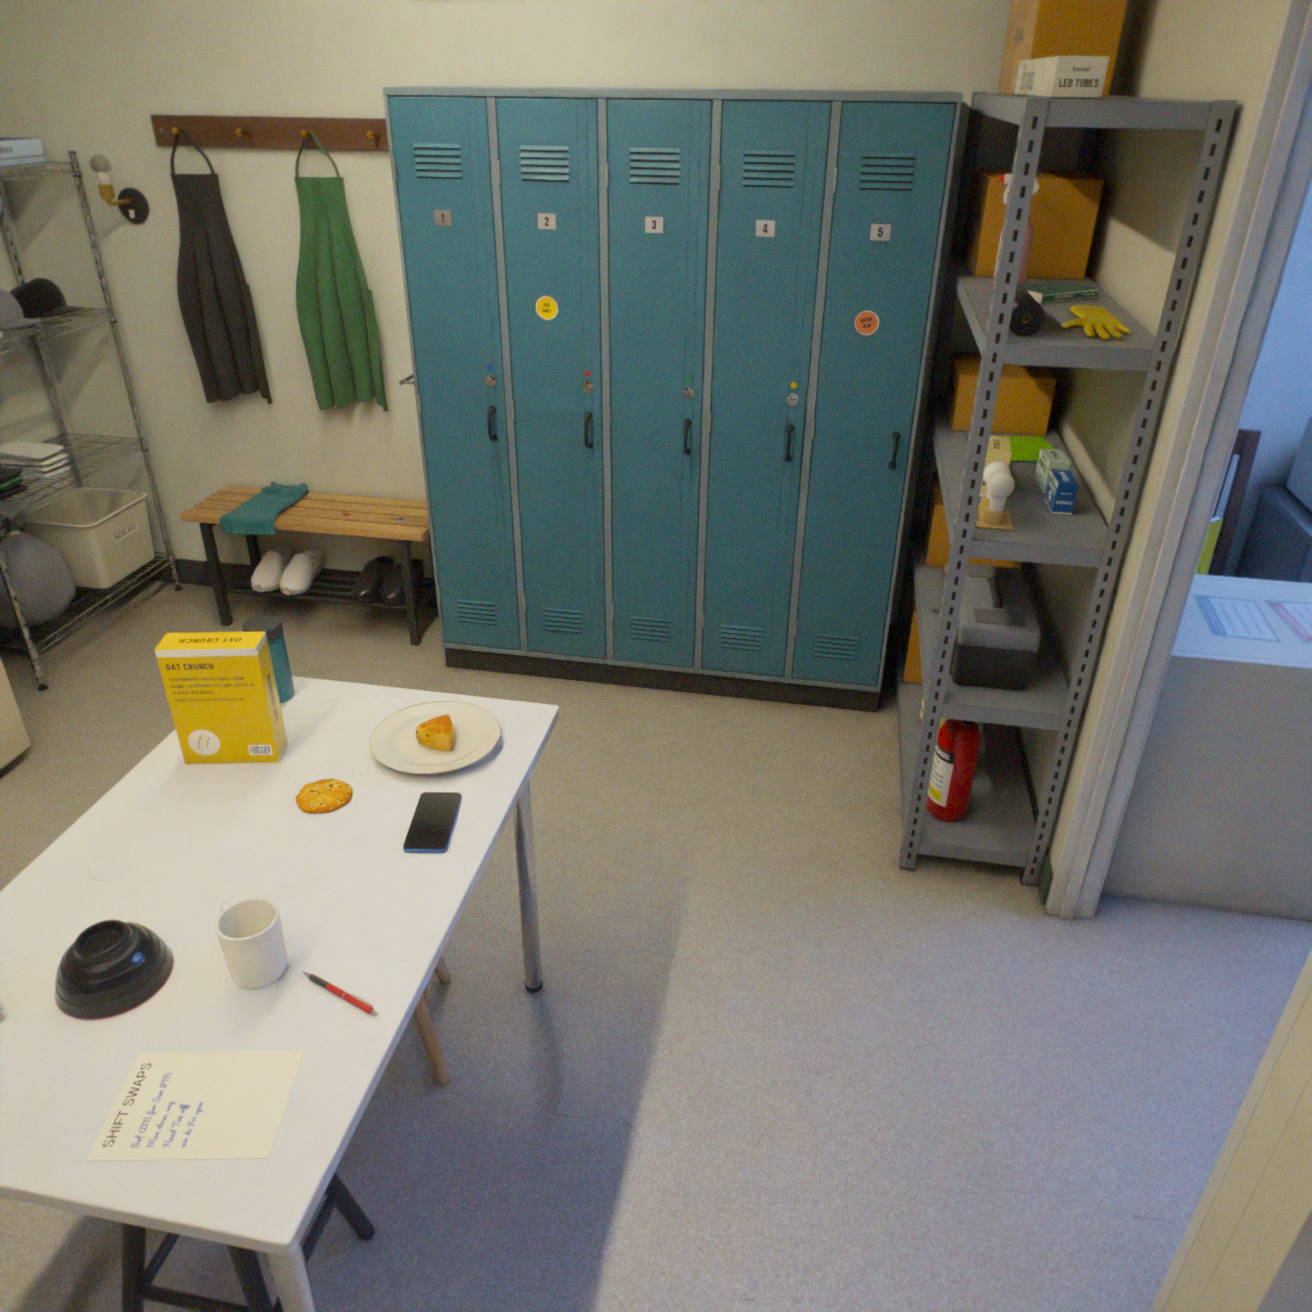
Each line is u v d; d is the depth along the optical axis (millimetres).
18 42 3264
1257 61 1724
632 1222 1858
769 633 3274
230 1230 1103
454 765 1819
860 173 2590
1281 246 1769
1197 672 2281
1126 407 2305
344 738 1923
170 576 4169
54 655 3650
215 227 3391
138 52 3210
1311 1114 1216
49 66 3282
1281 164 1702
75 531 3636
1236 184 1764
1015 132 2871
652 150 2653
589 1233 1839
